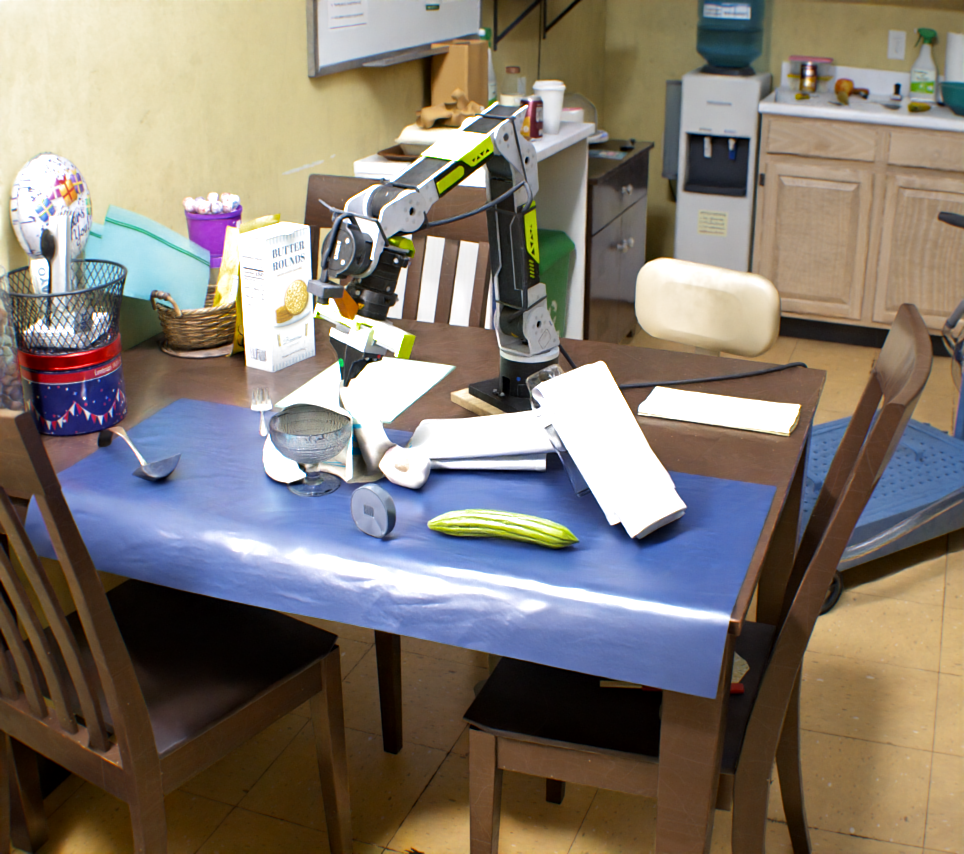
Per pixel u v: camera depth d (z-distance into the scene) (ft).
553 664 4.761
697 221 16.258
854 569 10.135
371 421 5.567
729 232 16.163
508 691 5.915
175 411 6.527
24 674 5.631
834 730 8.071
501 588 4.877
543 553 5.093
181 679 5.943
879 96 15.664
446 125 10.211
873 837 7.058
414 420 6.437
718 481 5.759
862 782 7.549
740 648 6.264
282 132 9.078
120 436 6.205
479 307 8.101
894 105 14.594
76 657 5.209
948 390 14.098
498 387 6.604
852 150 14.393
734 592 4.795
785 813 6.843
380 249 5.310
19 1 6.186
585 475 5.275
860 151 14.364
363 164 10.216
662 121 17.119
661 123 17.135
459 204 8.155
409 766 7.736
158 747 5.475
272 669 6.078
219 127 8.263
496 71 13.118
